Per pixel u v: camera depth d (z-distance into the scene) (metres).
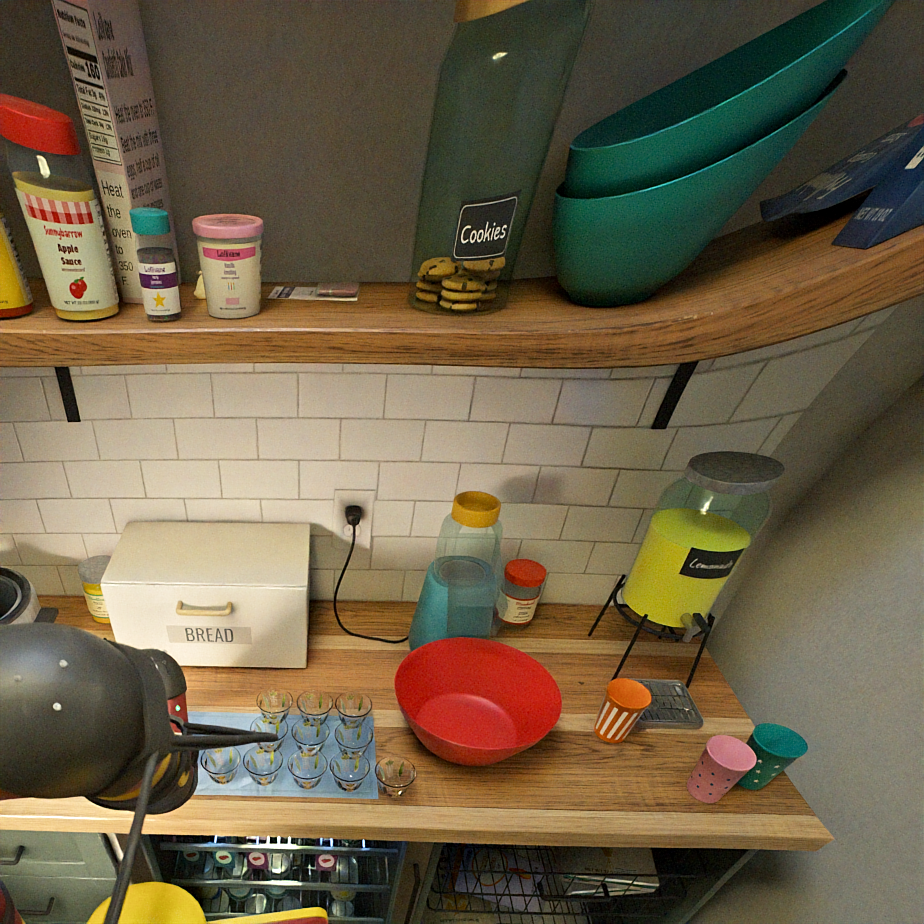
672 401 1.045
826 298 0.758
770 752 0.944
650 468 1.133
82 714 0.338
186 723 0.555
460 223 0.737
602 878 1.299
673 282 0.844
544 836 0.974
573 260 0.786
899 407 1.081
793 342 1.010
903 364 1.059
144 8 0.826
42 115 0.707
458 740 1.075
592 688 1.182
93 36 0.738
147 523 1.239
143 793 0.372
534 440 1.109
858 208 0.788
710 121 0.696
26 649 0.336
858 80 0.889
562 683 1.192
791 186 0.920
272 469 1.174
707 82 0.833
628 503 1.186
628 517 1.207
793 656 1.166
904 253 0.750
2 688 0.327
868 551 1.061
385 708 1.152
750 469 0.935
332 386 1.060
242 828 0.994
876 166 0.831
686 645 1.269
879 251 0.747
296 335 0.772
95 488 1.215
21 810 1.002
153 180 0.843
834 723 1.081
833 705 1.084
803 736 1.137
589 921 1.691
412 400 1.071
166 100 0.852
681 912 1.278
